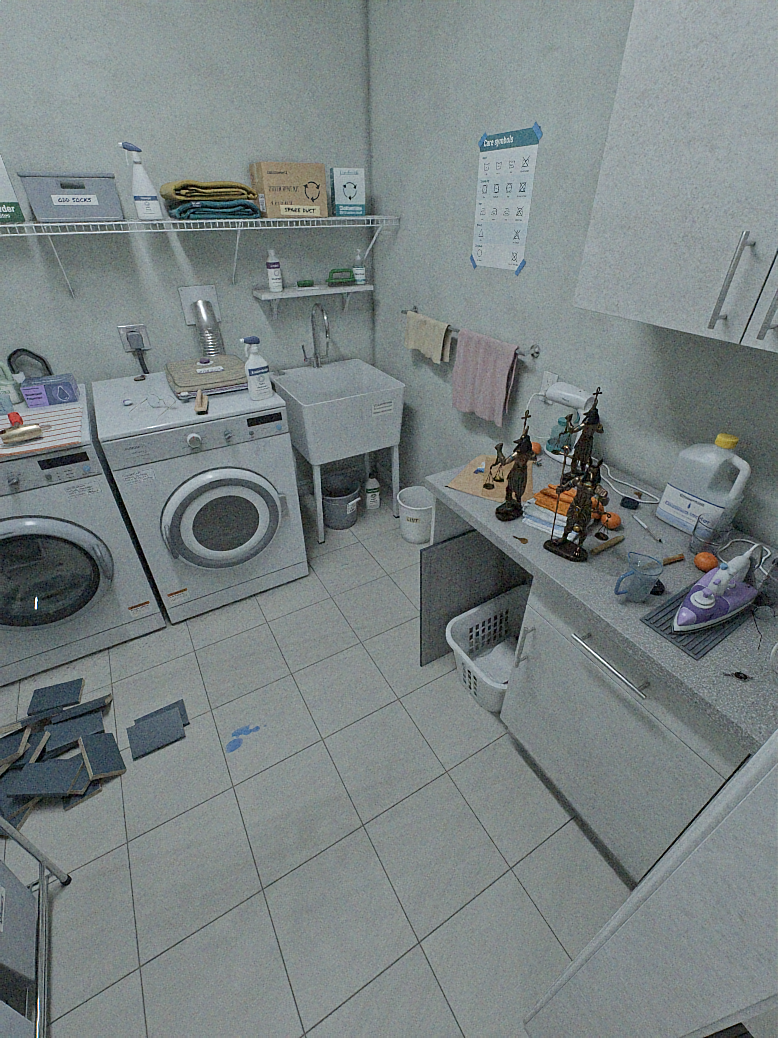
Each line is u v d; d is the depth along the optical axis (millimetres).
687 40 838
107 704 1825
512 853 1418
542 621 1267
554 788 1569
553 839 1450
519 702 1488
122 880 1353
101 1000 1147
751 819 420
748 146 808
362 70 2116
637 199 994
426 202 2045
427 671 1964
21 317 1934
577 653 1180
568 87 1356
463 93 1695
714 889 481
